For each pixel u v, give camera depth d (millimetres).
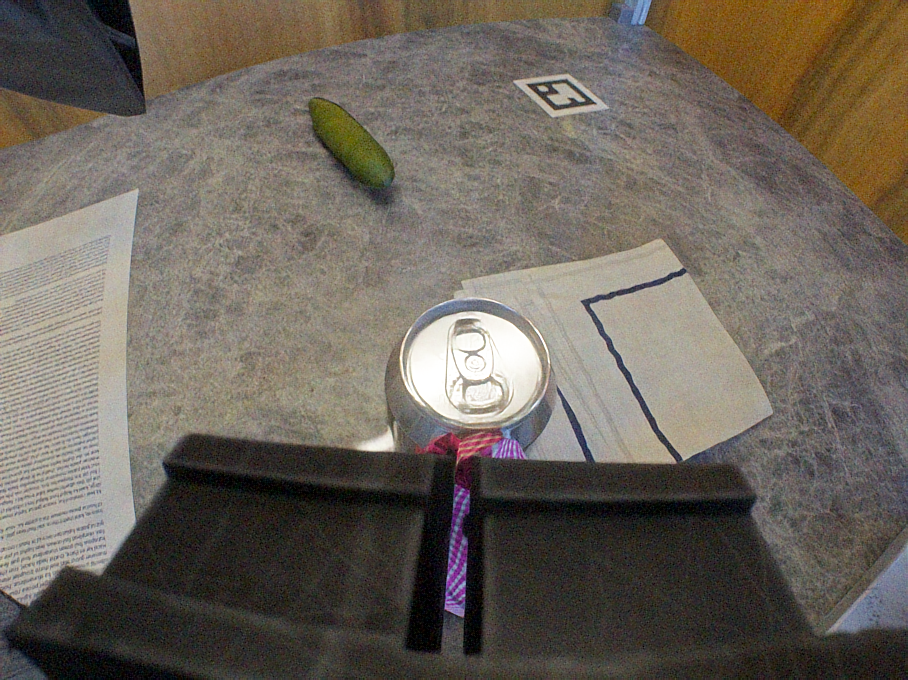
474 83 493
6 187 374
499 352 174
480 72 508
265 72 489
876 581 233
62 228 349
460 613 134
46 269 324
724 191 436
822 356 341
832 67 441
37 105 395
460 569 124
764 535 264
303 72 489
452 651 224
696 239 392
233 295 324
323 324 318
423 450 127
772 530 265
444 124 445
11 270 321
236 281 331
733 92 568
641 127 478
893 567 237
